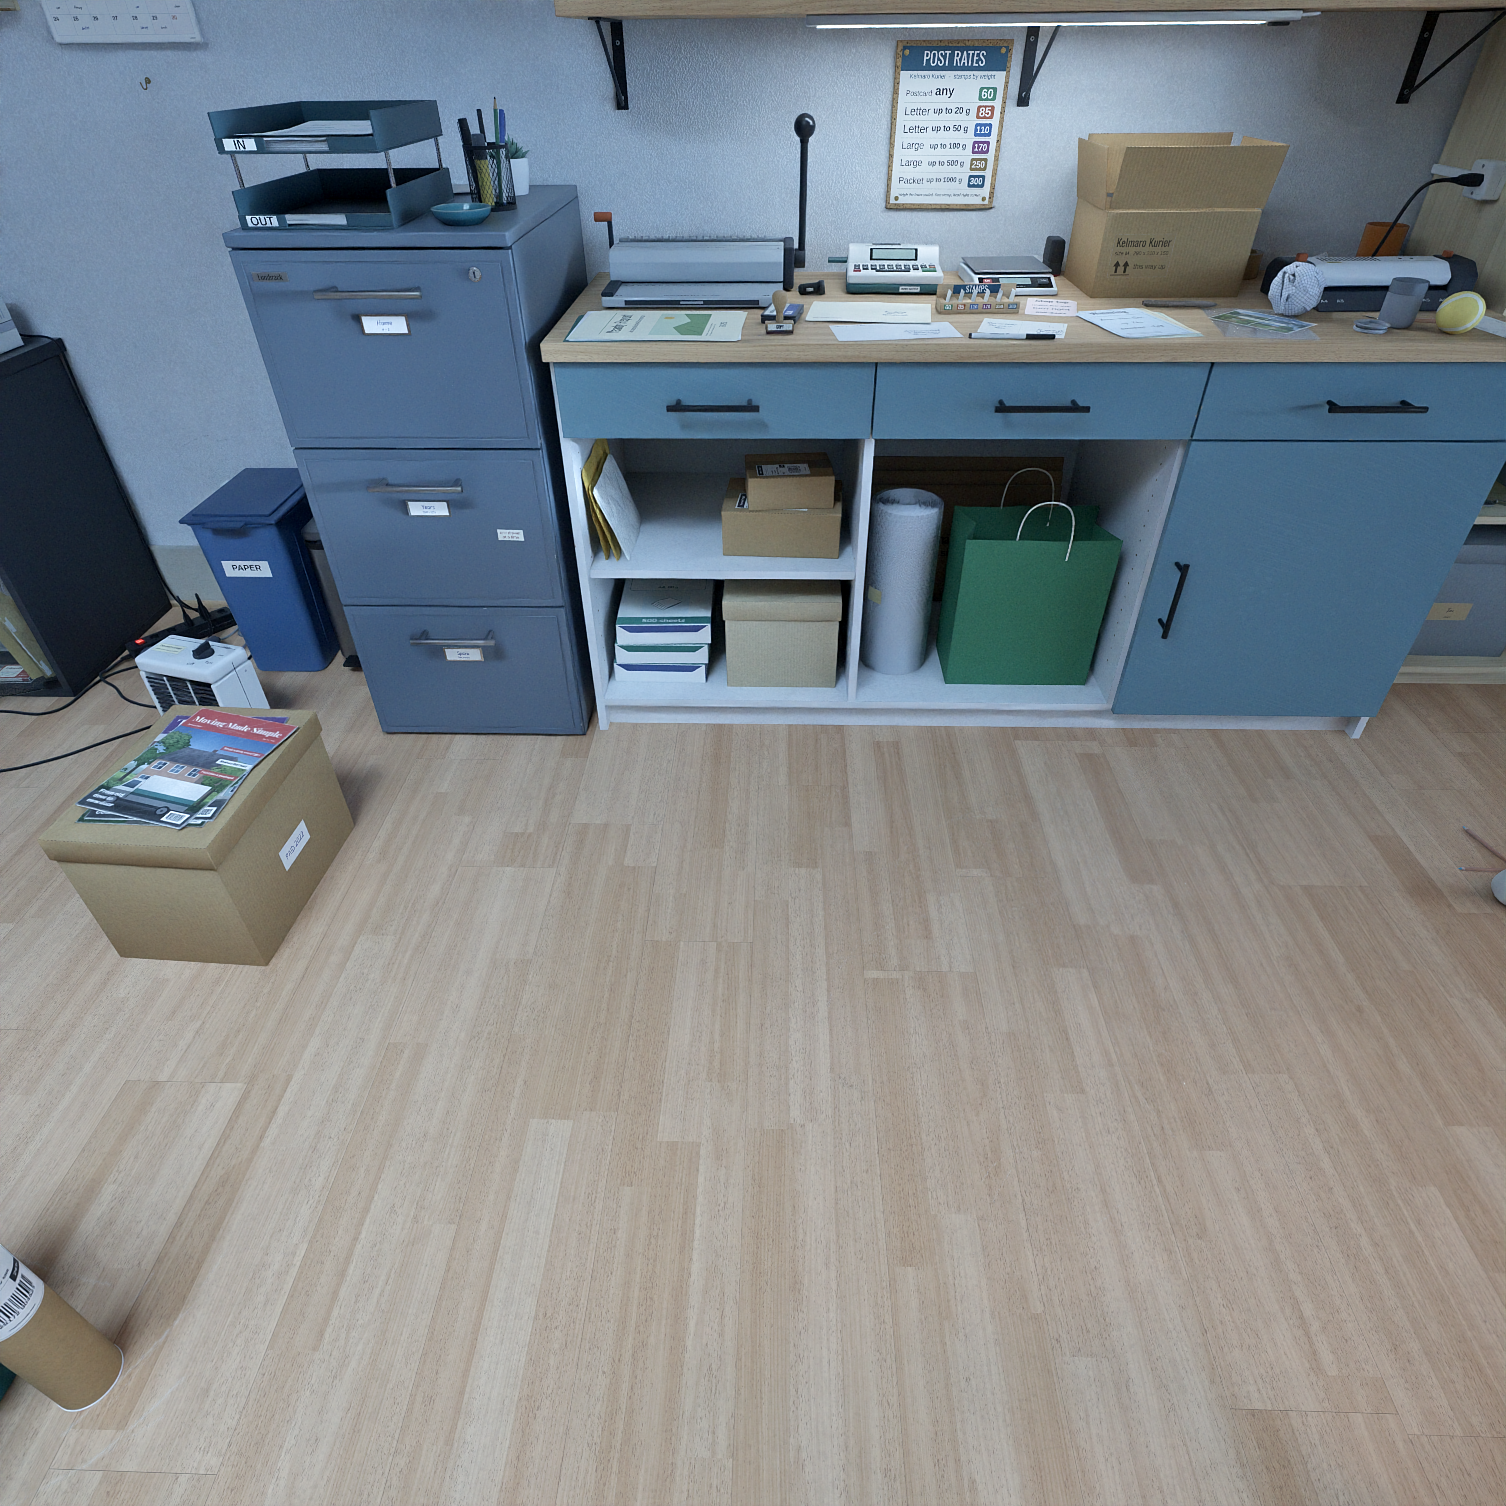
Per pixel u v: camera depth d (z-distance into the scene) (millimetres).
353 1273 1188
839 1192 1267
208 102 1898
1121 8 1530
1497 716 2138
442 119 1904
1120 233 1740
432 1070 1423
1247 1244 1208
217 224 2036
